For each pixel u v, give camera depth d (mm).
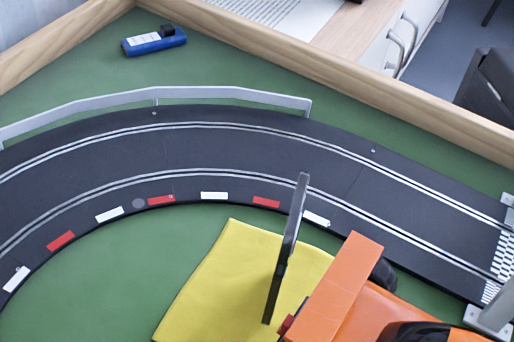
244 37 766
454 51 2195
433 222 580
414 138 686
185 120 654
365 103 725
